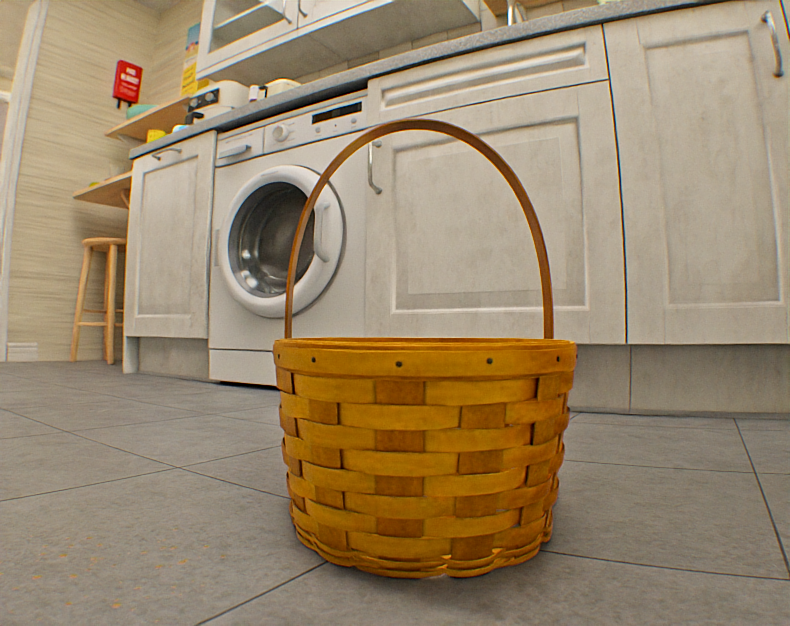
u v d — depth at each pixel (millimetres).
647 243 952
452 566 330
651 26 947
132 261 1876
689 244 910
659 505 455
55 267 2505
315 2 1820
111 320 2382
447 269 1185
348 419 336
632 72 970
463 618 278
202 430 856
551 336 489
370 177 1259
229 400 1251
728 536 363
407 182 1253
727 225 872
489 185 1138
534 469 346
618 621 260
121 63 2750
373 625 271
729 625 238
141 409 1053
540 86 1079
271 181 1461
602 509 458
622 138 982
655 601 278
